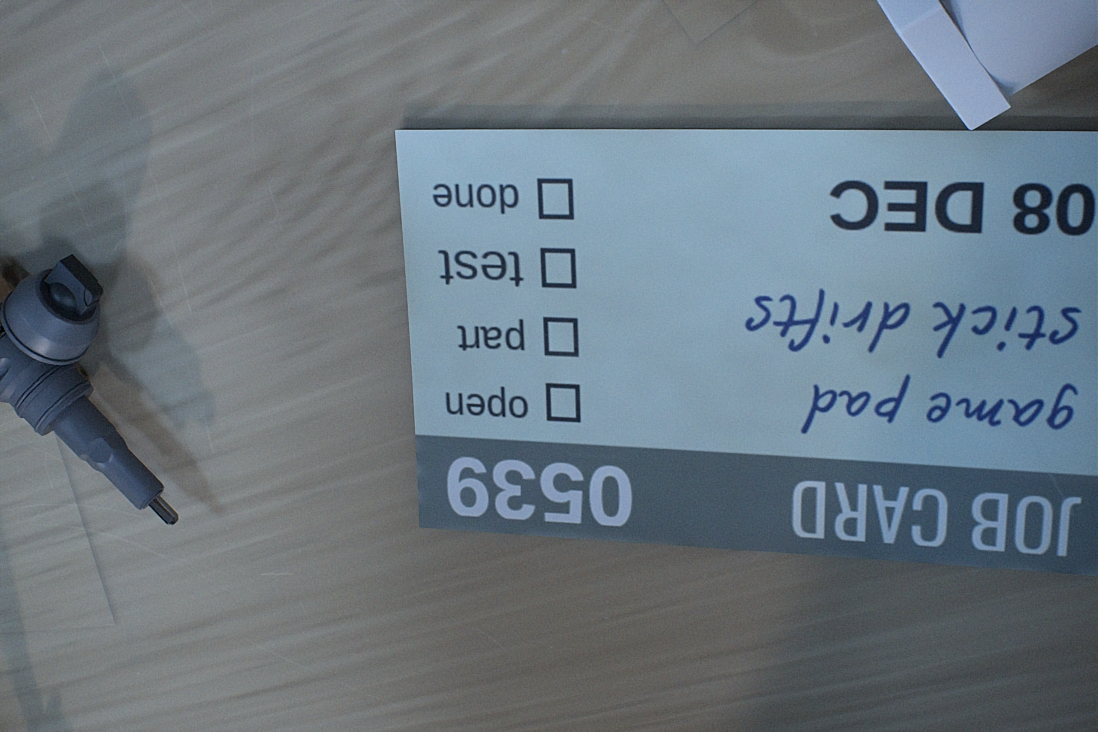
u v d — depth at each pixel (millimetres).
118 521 217
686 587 193
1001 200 164
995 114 133
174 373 206
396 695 212
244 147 191
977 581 181
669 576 193
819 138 168
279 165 191
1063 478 172
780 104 169
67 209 202
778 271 174
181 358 204
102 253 203
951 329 170
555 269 183
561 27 174
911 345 172
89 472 216
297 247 194
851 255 171
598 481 189
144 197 198
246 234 195
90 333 198
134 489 203
